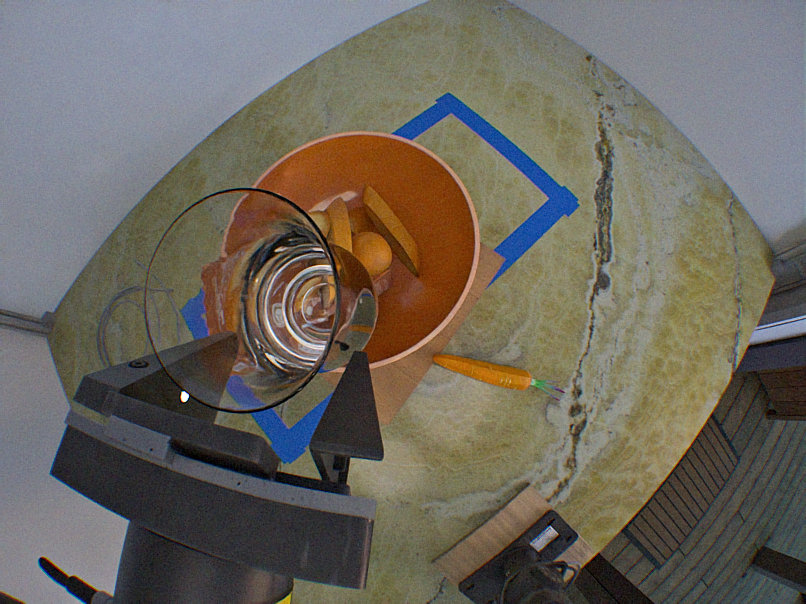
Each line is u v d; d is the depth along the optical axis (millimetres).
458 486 466
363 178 515
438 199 480
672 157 559
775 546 976
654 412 468
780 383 1027
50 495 327
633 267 517
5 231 343
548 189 550
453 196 457
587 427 472
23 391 400
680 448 450
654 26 434
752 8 225
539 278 521
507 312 514
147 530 65
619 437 465
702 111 485
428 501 464
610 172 554
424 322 440
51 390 481
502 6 663
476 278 521
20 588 150
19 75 209
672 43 430
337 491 95
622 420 470
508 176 558
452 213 466
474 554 433
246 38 487
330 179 514
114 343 534
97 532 369
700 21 339
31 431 370
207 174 591
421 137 580
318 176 508
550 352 498
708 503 1133
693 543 1101
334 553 67
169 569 59
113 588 306
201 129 586
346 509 75
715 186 543
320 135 592
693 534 1114
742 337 478
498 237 537
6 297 411
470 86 602
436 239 491
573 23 588
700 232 524
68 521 327
